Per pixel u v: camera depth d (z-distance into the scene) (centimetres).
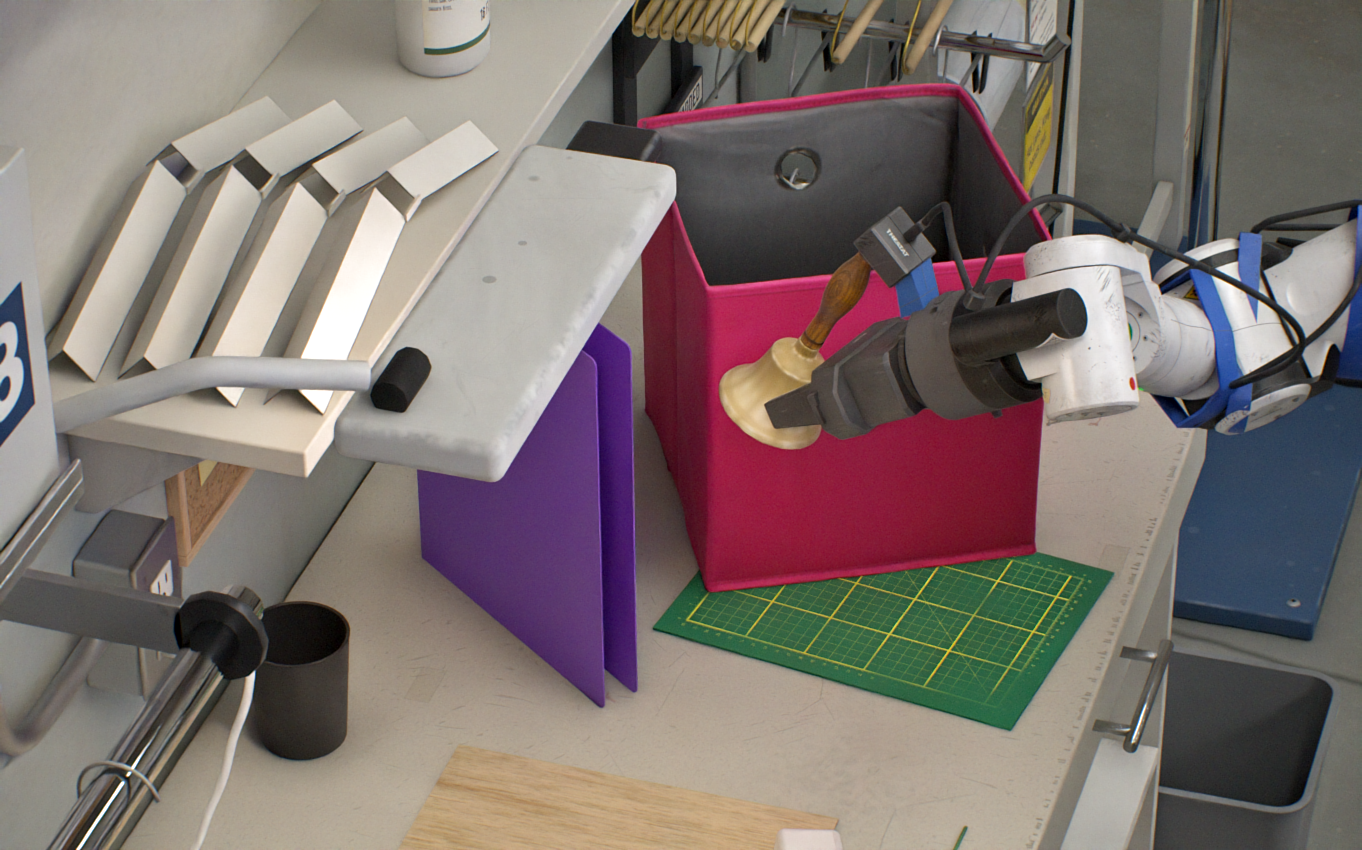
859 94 325.1
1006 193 315.1
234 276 272.0
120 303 264.6
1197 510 478.3
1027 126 421.3
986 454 312.2
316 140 281.1
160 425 257.1
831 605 313.6
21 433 205.6
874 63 488.1
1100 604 313.8
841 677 306.0
